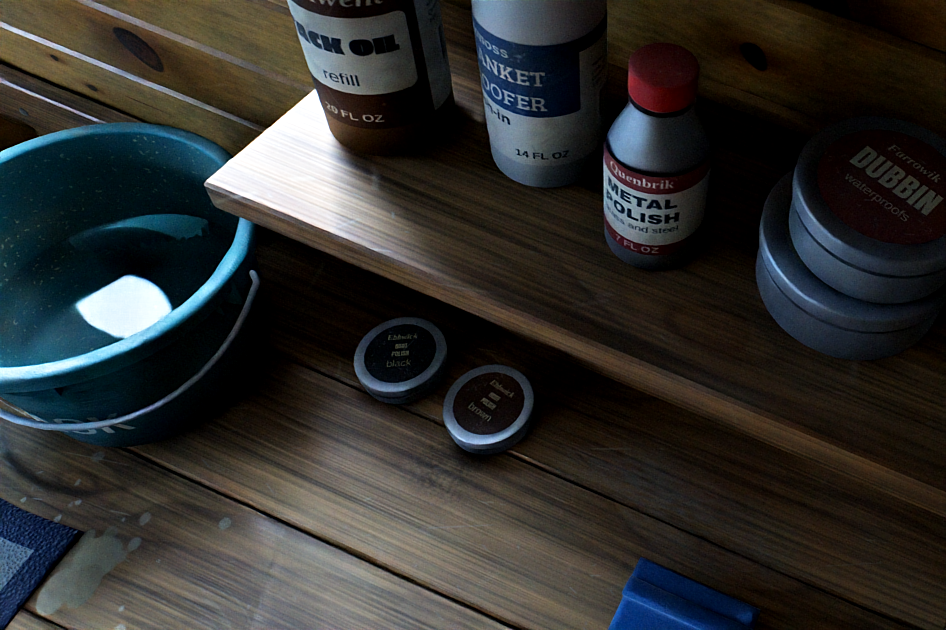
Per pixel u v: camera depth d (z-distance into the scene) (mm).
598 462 819
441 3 618
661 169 438
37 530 706
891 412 459
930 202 449
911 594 785
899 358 482
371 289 902
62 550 699
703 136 451
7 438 750
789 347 476
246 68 771
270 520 740
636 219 462
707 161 452
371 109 488
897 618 770
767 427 454
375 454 791
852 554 800
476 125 547
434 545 748
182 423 762
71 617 672
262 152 506
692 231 485
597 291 480
